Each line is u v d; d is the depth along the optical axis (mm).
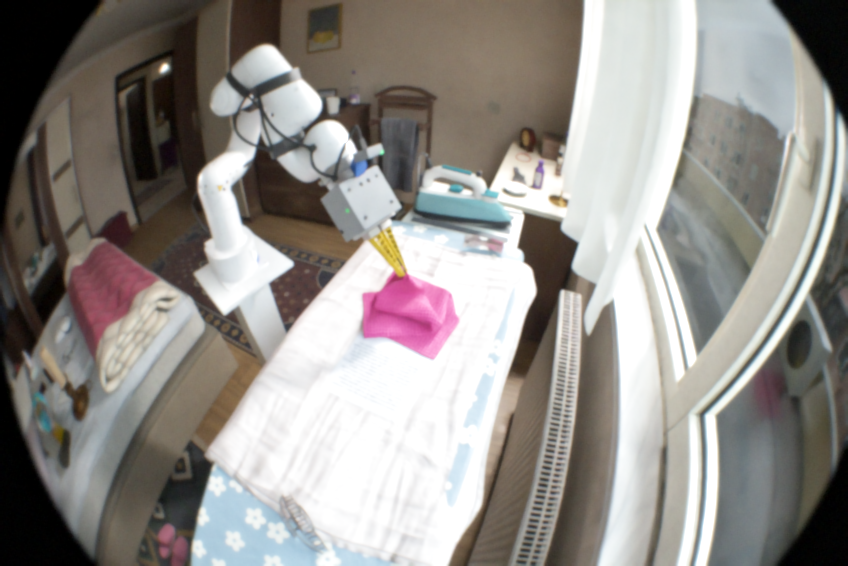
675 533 213
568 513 520
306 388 516
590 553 336
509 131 2051
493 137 2117
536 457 634
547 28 1471
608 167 623
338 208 526
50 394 405
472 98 1977
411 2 1578
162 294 908
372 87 2110
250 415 450
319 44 1917
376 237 563
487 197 899
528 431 859
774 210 163
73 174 1044
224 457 384
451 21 1627
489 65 1782
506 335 666
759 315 219
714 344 317
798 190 133
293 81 427
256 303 762
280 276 2035
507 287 724
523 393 1247
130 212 2399
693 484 246
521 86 1813
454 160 2324
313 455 427
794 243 152
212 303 1804
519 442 925
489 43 1673
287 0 1644
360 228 523
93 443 447
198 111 1888
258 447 417
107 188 1891
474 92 1943
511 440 1124
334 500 377
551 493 552
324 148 492
